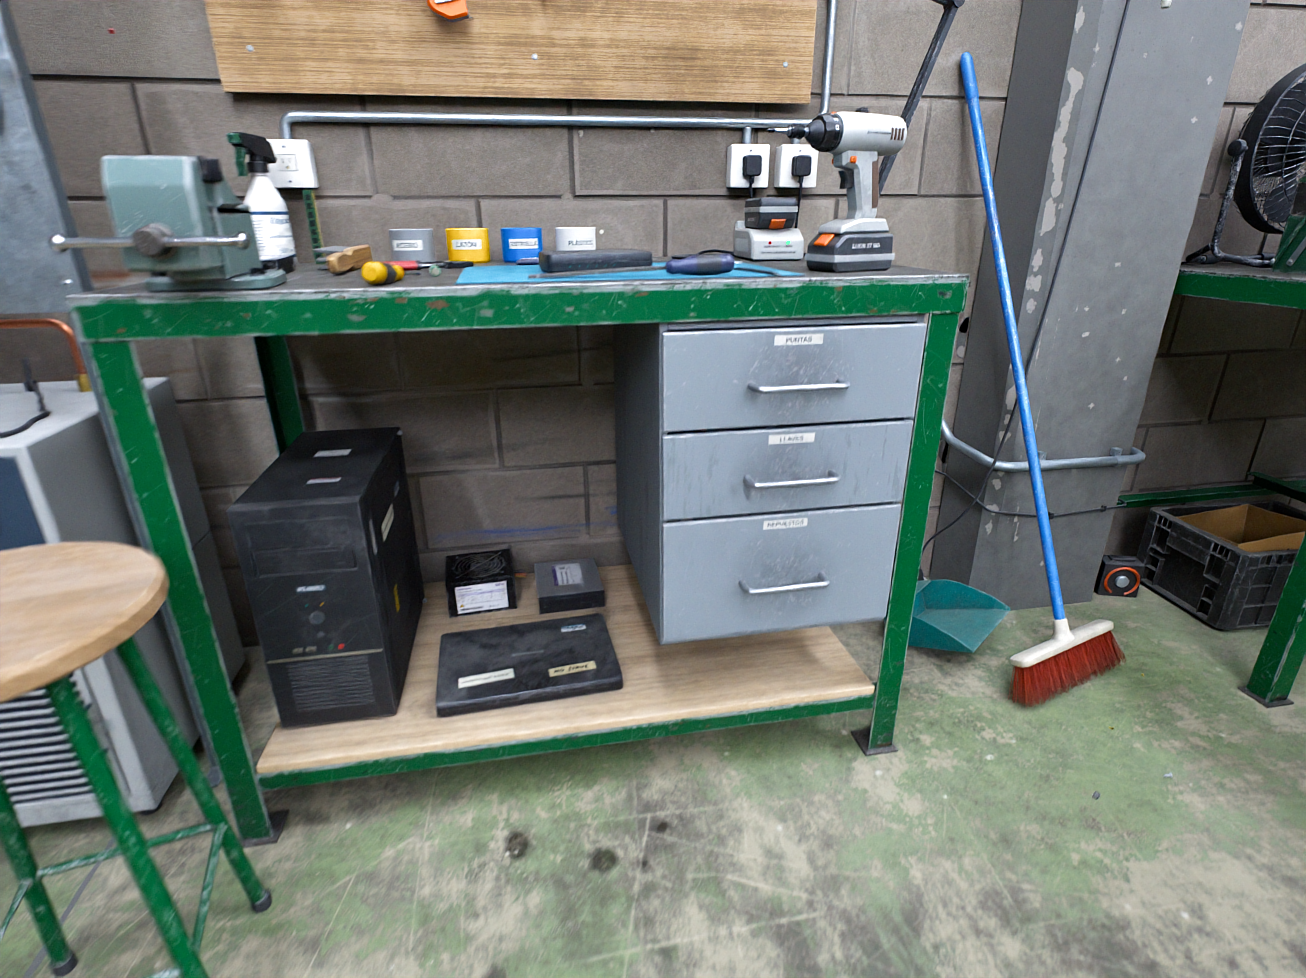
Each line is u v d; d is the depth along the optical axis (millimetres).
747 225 1408
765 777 1304
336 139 1357
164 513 949
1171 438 1991
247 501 1082
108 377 876
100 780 694
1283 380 1988
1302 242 1455
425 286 911
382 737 1191
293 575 1104
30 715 1100
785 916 1046
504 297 922
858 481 1123
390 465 1338
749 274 1031
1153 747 1370
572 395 1627
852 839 1174
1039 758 1344
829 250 1063
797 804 1244
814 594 1190
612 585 1674
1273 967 970
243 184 1355
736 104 1462
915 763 1334
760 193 1538
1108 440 1698
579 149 1439
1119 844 1161
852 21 1450
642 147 1460
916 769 1320
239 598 1662
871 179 1058
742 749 1373
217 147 1325
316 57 1275
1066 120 1406
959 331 1746
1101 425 1678
